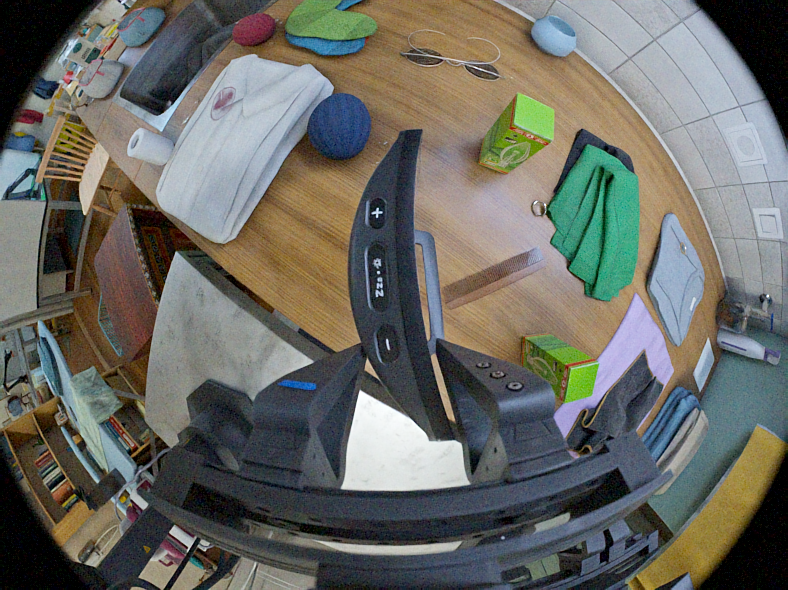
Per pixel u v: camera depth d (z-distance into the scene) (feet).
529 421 0.213
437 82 0.840
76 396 1.151
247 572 2.755
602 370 1.004
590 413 1.005
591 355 1.000
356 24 0.727
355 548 1.434
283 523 0.170
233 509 0.190
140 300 2.002
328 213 0.931
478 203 0.917
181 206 0.841
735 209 0.496
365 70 0.834
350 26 0.731
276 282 0.971
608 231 0.802
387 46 0.809
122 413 3.834
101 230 3.807
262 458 0.188
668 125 0.658
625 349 0.988
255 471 0.176
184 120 0.853
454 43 0.798
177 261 1.120
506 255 0.943
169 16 0.628
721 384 0.885
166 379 1.233
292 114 0.781
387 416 1.217
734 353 0.831
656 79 0.482
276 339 1.169
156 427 1.311
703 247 0.888
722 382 0.881
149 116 0.827
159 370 1.225
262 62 0.754
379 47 0.811
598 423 0.976
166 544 0.984
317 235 0.943
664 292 0.911
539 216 0.899
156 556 0.762
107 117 0.791
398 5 0.753
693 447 0.750
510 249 0.940
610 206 0.780
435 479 1.283
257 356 1.184
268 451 0.196
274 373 1.195
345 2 0.713
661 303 0.919
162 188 0.831
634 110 0.790
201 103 0.775
